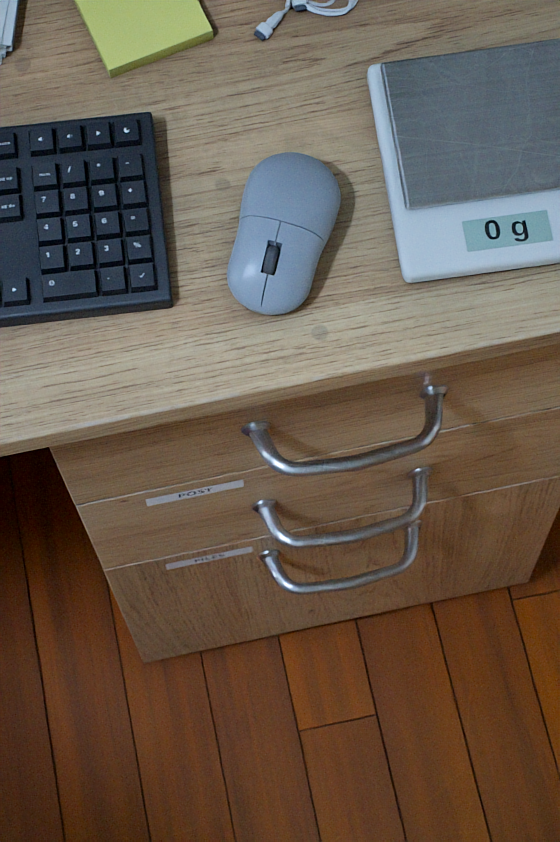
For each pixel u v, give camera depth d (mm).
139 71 1138
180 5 1145
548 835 1681
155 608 1537
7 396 1052
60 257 1065
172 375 1056
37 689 1741
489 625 1759
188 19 1141
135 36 1136
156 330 1067
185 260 1085
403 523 1313
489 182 1076
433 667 1743
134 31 1138
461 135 1089
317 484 1308
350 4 1150
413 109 1096
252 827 1687
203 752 1715
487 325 1065
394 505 1401
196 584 1494
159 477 1217
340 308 1071
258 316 1070
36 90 1133
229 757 1712
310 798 1696
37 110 1128
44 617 1769
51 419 1046
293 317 1069
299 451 1229
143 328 1068
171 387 1052
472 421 1248
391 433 1235
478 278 1077
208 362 1058
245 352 1061
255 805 1695
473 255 1063
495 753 1710
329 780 1702
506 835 1681
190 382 1054
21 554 1795
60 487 1822
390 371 1067
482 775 1703
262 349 1061
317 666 1745
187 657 1751
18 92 1133
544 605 1766
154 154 1094
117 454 1157
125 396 1051
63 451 1130
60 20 1153
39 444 1056
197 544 1385
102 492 1221
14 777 1709
